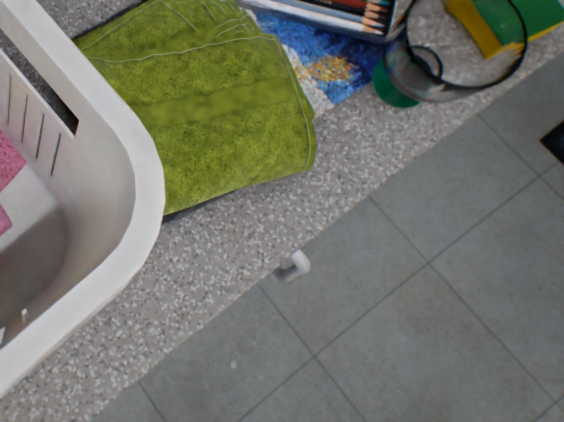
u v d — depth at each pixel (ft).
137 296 2.085
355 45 2.340
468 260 5.134
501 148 5.390
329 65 2.317
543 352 4.970
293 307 4.995
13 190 2.159
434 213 5.227
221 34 2.127
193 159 1.982
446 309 5.029
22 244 2.111
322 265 5.088
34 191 2.160
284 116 2.046
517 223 5.225
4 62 1.841
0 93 2.008
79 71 1.585
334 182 2.207
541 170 5.348
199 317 2.073
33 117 1.903
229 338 4.919
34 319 1.437
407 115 2.280
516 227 5.216
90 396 2.002
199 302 2.086
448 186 5.291
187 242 2.137
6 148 2.176
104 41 2.153
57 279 1.996
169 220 2.102
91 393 2.004
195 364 4.863
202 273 2.111
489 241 5.180
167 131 2.017
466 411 4.841
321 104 2.275
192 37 2.136
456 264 5.123
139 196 1.503
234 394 4.816
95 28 2.341
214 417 4.770
